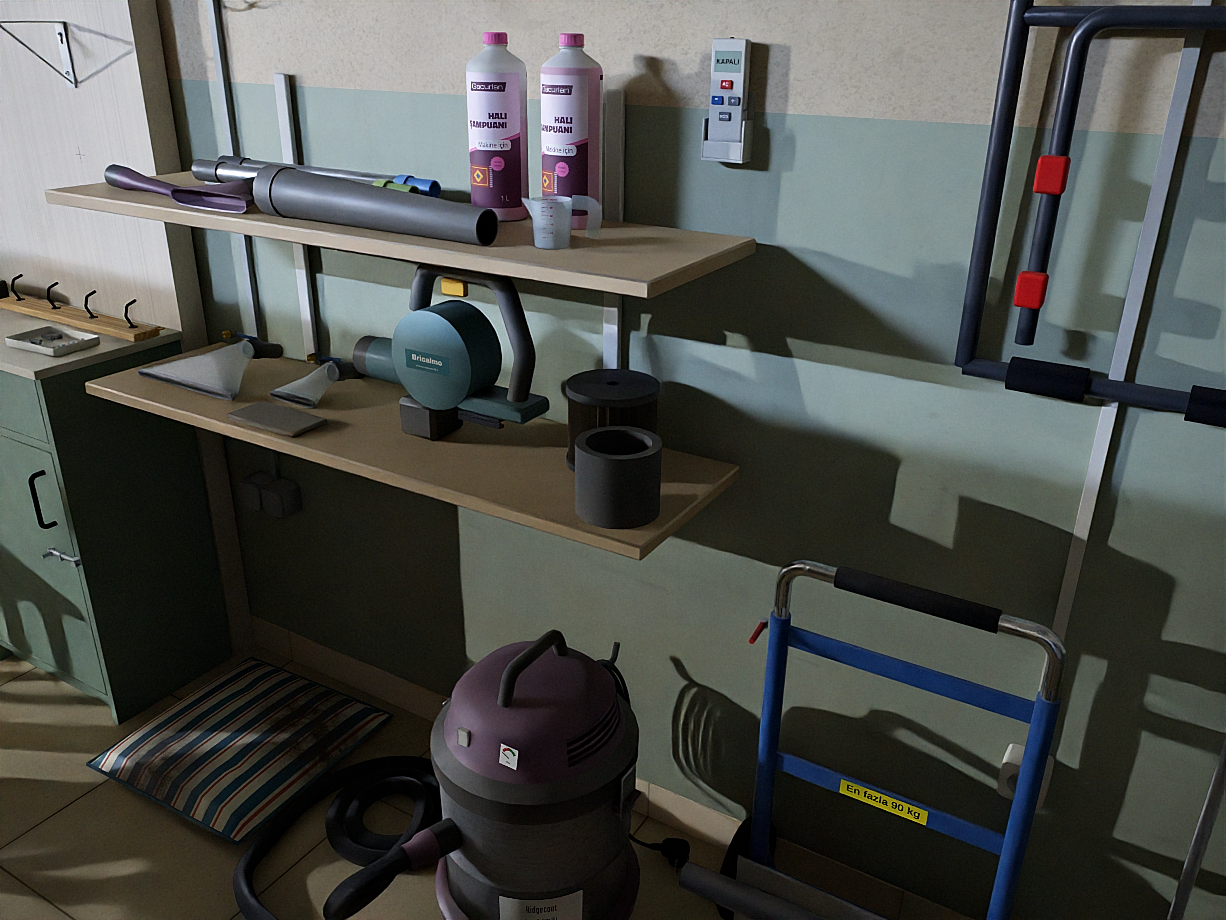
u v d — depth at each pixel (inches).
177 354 80.88
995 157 45.82
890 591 48.53
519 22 58.07
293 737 78.78
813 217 52.92
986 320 50.10
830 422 56.43
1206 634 49.72
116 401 69.70
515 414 57.44
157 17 72.99
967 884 62.24
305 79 68.04
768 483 59.88
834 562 59.37
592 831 57.89
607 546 50.76
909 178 49.71
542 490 55.51
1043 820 57.97
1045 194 44.31
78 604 80.21
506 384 67.96
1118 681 52.86
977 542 54.31
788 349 56.24
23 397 73.60
